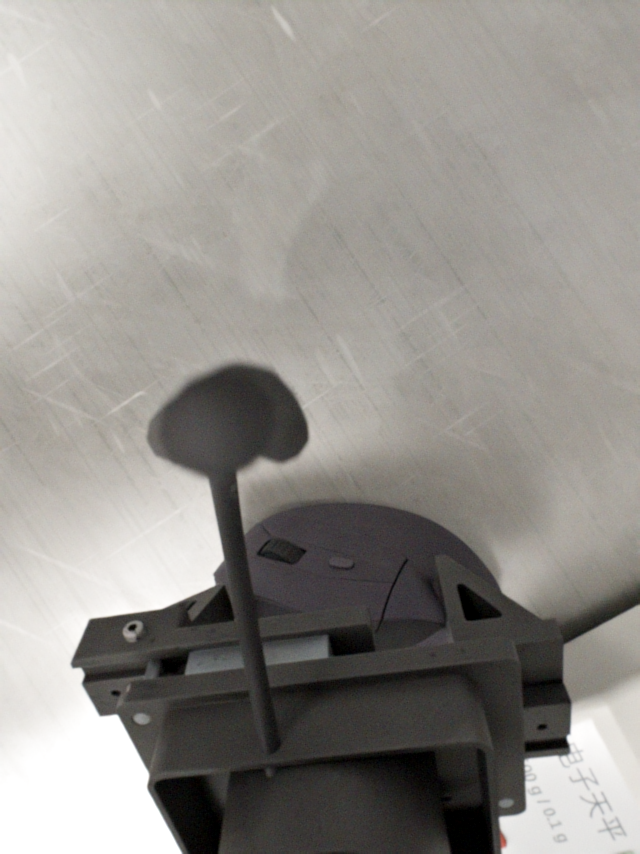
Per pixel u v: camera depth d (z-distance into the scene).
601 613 0.279
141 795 0.283
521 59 0.278
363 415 0.280
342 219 0.280
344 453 0.280
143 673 0.187
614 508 0.279
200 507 0.282
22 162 0.282
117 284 0.282
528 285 0.279
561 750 0.203
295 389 0.281
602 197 0.278
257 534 0.257
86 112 0.281
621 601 0.279
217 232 0.281
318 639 0.176
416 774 0.155
